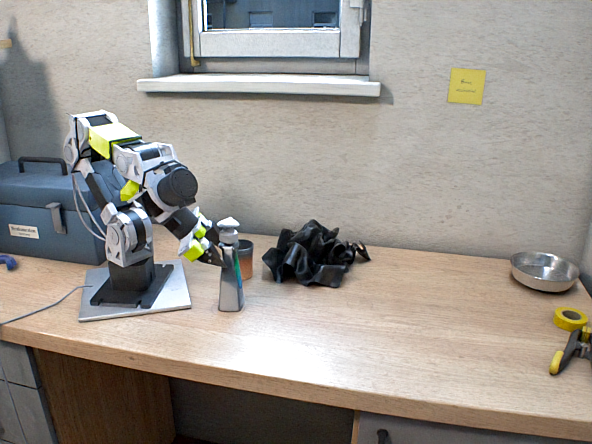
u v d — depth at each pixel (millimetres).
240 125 1234
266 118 1209
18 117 1404
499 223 1152
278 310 963
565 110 1016
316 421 1539
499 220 1149
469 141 1100
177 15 1319
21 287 1050
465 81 1052
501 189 1120
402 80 1089
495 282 1056
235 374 796
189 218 891
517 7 965
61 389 1056
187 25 1286
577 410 680
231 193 1313
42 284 1063
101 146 897
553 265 1082
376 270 1117
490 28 997
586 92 989
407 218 1210
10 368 990
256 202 1304
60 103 1348
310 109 1172
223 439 1684
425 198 1179
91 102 1321
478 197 1142
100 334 886
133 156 826
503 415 693
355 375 777
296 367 798
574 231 1108
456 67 1047
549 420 675
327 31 1202
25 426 1058
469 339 860
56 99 1346
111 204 949
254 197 1300
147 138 1317
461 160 1121
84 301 978
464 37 1019
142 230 959
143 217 964
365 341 863
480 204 1147
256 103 1201
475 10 991
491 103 1055
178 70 1379
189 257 852
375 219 1234
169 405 1632
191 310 964
